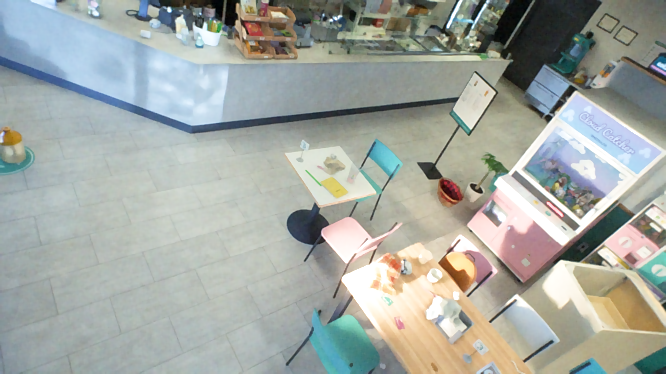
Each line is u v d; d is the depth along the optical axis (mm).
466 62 6580
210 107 4241
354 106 5674
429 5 9432
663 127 3509
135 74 3974
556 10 8158
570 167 4352
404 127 5980
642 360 3873
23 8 3711
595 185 4194
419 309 2669
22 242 2876
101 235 3116
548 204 3840
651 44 6999
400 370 3107
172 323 2805
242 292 3153
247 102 4486
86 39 3813
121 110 4231
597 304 3715
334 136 5190
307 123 5206
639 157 3193
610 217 4186
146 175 3699
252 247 3497
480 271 3179
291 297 3262
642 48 7108
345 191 3289
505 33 8653
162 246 3220
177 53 3793
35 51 3985
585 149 4199
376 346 3190
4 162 3308
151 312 2813
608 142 3341
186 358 2669
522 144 6912
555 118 3633
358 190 3372
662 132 3385
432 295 2794
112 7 4027
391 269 2765
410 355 2396
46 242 2933
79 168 3511
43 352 2432
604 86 3991
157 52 3784
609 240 3849
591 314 3009
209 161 4103
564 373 3495
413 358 2388
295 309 3195
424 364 2383
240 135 4576
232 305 3047
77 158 3583
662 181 3778
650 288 3662
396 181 4912
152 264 3078
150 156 3888
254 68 4214
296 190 4210
